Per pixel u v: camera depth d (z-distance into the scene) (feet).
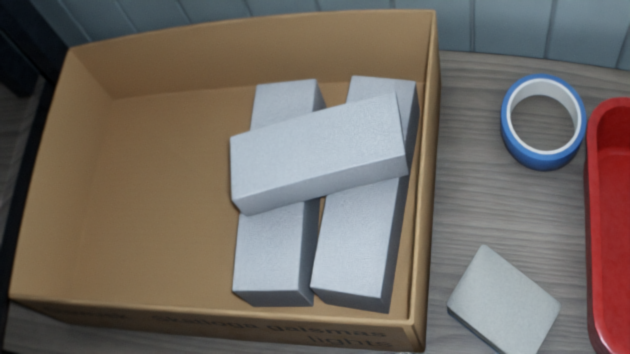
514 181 2.031
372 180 1.790
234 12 2.118
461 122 2.083
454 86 2.115
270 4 2.081
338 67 2.022
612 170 2.023
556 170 2.038
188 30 1.772
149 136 2.095
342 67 2.023
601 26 2.070
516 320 1.810
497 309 1.818
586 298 1.942
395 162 1.720
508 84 2.114
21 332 1.948
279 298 1.831
